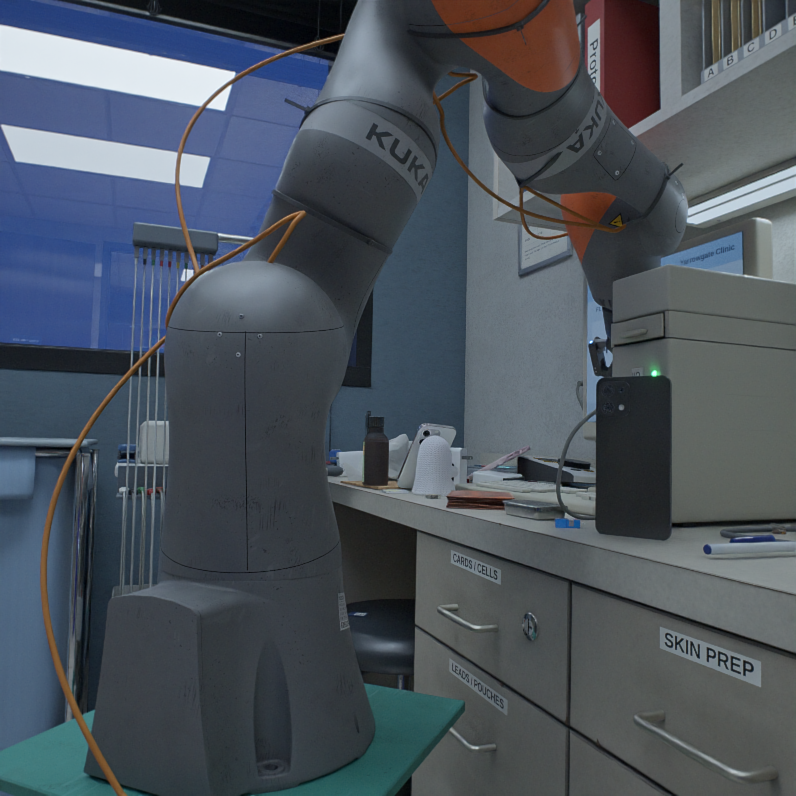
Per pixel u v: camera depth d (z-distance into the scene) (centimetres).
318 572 60.3
